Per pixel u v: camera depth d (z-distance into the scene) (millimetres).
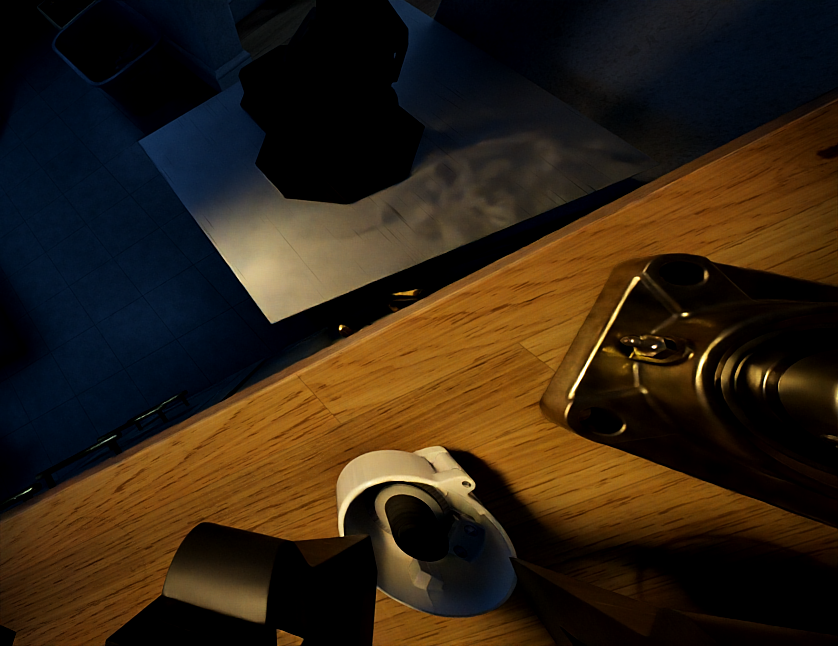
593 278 141
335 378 165
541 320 144
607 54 305
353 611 68
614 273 137
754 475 108
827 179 125
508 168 330
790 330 101
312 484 159
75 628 181
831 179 125
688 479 121
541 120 329
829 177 125
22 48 1818
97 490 193
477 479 140
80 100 1585
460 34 396
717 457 111
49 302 1394
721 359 102
